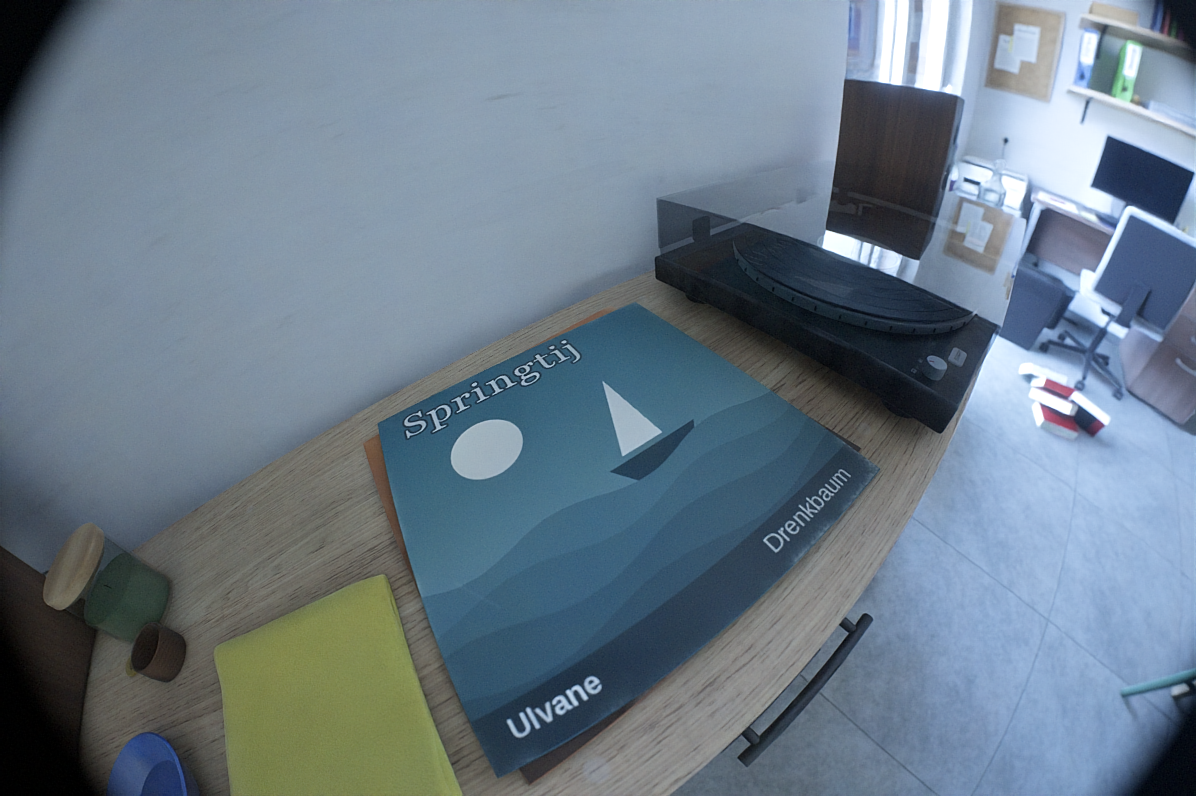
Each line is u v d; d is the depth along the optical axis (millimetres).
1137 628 438
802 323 318
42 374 144
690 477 263
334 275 328
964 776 416
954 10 992
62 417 169
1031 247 1540
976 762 427
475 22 277
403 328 406
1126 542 628
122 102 125
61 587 101
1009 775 370
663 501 252
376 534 255
